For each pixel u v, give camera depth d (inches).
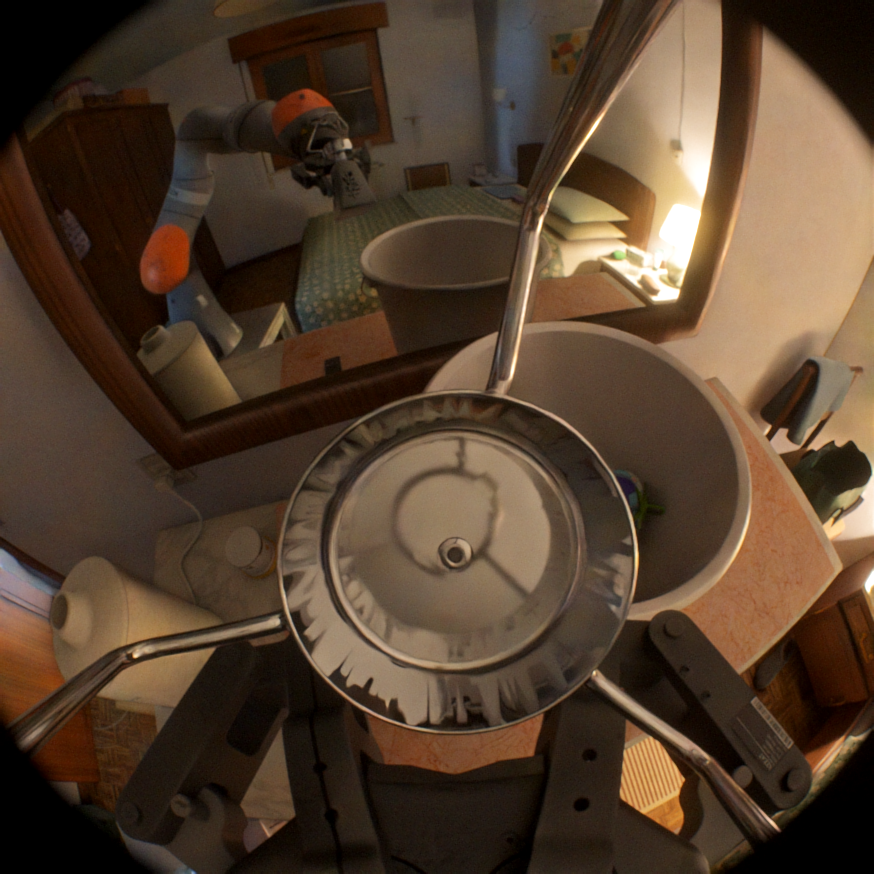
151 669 8.95
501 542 2.07
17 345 8.23
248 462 19.20
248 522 20.62
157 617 10.47
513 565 2.05
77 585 8.85
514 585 2.03
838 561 12.95
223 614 16.83
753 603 13.59
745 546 15.78
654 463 13.84
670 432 12.49
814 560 13.70
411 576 2.04
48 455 13.17
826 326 25.88
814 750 13.95
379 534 2.08
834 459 29.40
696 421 10.95
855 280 20.16
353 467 2.06
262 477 20.54
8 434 10.69
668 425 12.51
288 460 20.03
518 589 2.02
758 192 12.08
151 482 17.92
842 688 17.10
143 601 10.19
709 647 2.06
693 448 11.25
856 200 11.32
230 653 2.41
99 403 12.69
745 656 11.92
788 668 29.85
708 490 10.00
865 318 22.07
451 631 1.98
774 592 13.53
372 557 2.06
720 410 9.76
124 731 31.47
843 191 10.92
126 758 27.88
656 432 13.27
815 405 25.07
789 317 22.28
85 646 7.25
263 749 2.24
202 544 19.75
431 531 2.09
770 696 28.32
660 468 13.48
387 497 2.12
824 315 23.86
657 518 13.59
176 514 20.97
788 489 17.22
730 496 8.41
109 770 24.79
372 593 2.03
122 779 24.52
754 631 12.60
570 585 2.01
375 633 1.98
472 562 2.05
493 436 2.16
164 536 20.21
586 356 13.60
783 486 17.46
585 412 15.68
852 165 8.63
